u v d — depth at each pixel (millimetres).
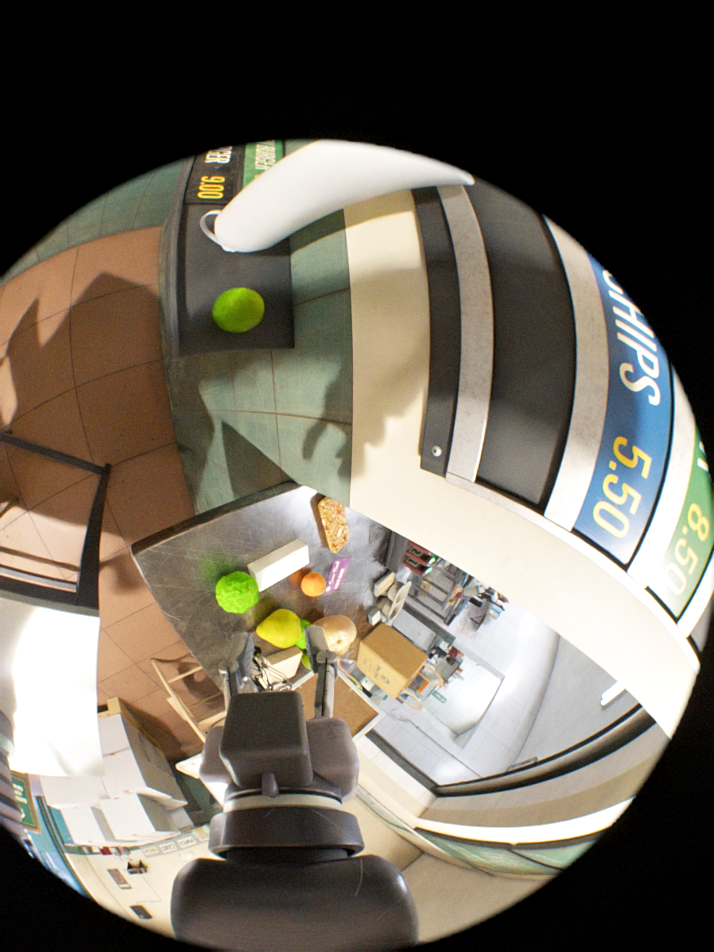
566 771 197
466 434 133
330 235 112
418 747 2104
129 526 1024
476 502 172
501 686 2459
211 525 302
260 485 474
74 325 394
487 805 365
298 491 366
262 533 361
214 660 421
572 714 1163
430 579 3609
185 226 73
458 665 4012
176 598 314
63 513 764
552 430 89
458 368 120
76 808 488
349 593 622
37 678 171
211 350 191
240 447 478
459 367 119
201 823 1499
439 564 3952
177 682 1695
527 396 93
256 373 327
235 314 149
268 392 326
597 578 97
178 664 1622
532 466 111
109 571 1035
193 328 166
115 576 1068
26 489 585
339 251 124
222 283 148
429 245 66
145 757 1238
